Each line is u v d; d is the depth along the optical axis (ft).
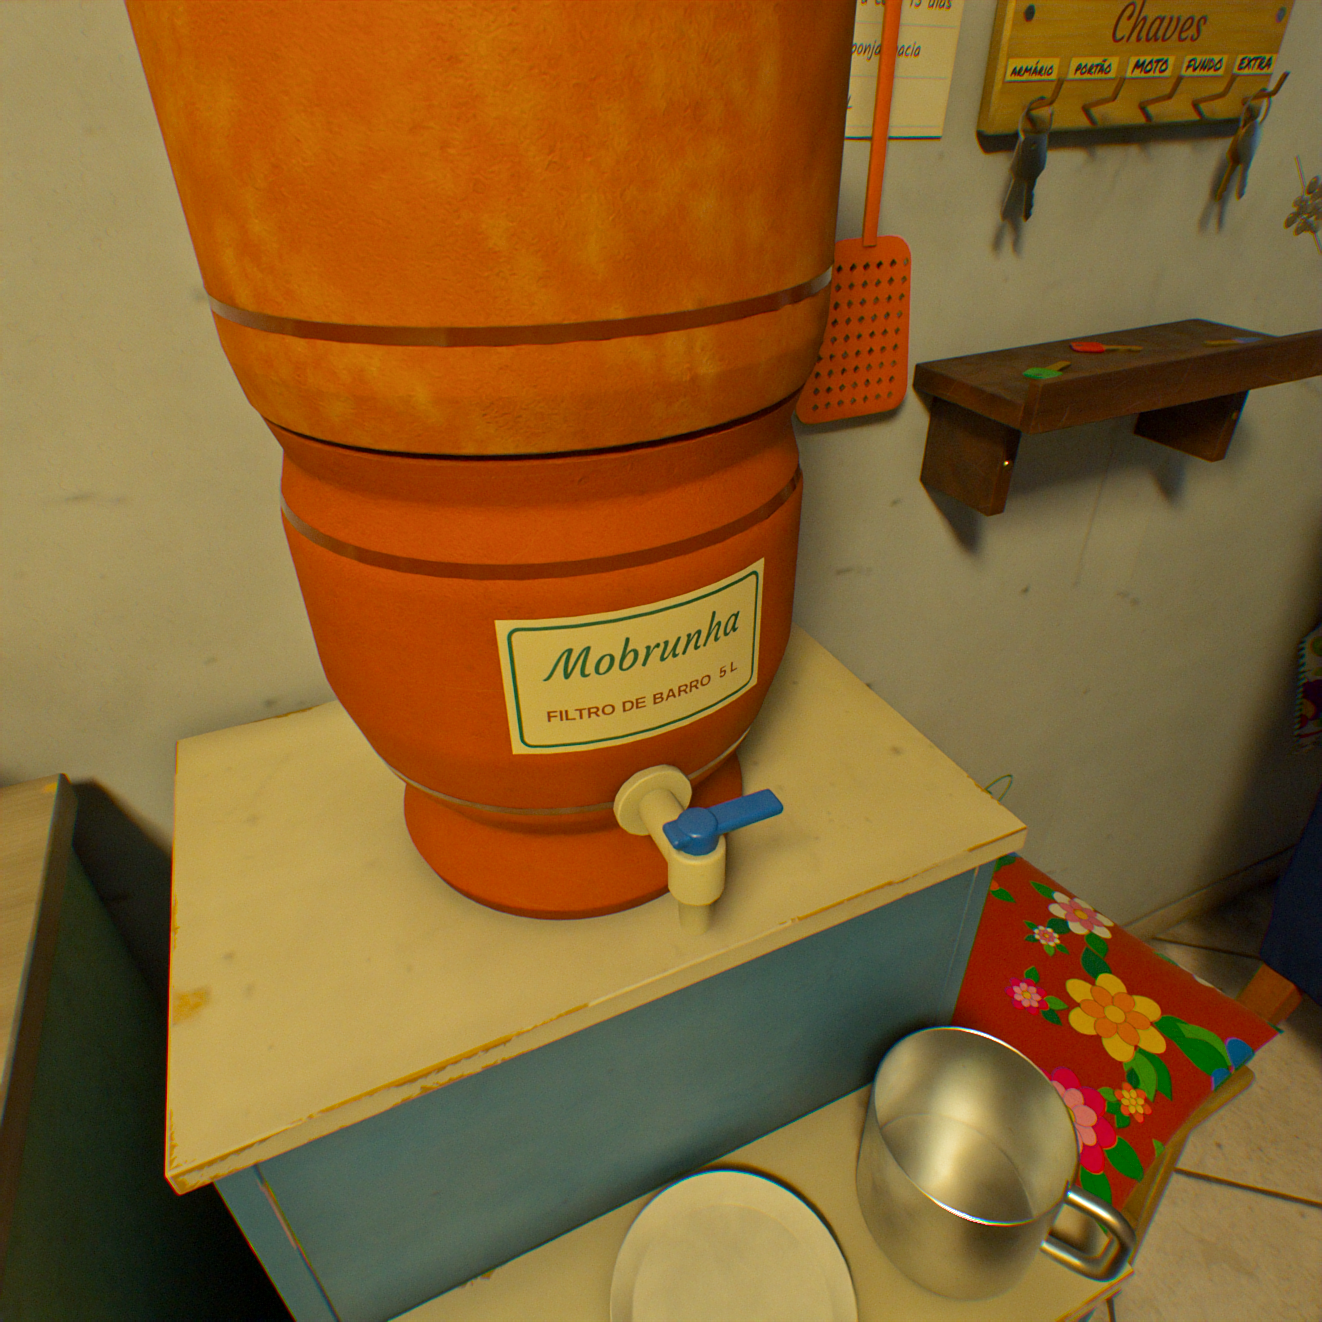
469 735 1.073
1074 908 2.832
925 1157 1.666
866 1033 1.687
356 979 1.279
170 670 1.734
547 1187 1.475
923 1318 1.458
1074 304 2.241
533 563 0.944
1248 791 4.256
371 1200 1.282
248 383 0.947
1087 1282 1.498
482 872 1.350
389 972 1.288
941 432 2.195
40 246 1.325
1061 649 2.989
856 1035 1.674
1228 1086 2.475
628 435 0.875
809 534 2.256
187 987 1.273
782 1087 1.653
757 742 1.720
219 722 1.833
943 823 1.525
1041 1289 1.490
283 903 1.401
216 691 1.796
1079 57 1.835
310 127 0.717
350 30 0.671
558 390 0.823
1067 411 1.860
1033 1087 1.539
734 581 1.057
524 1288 1.505
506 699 1.031
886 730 1.744
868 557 2.386
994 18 1.773
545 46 0.677
